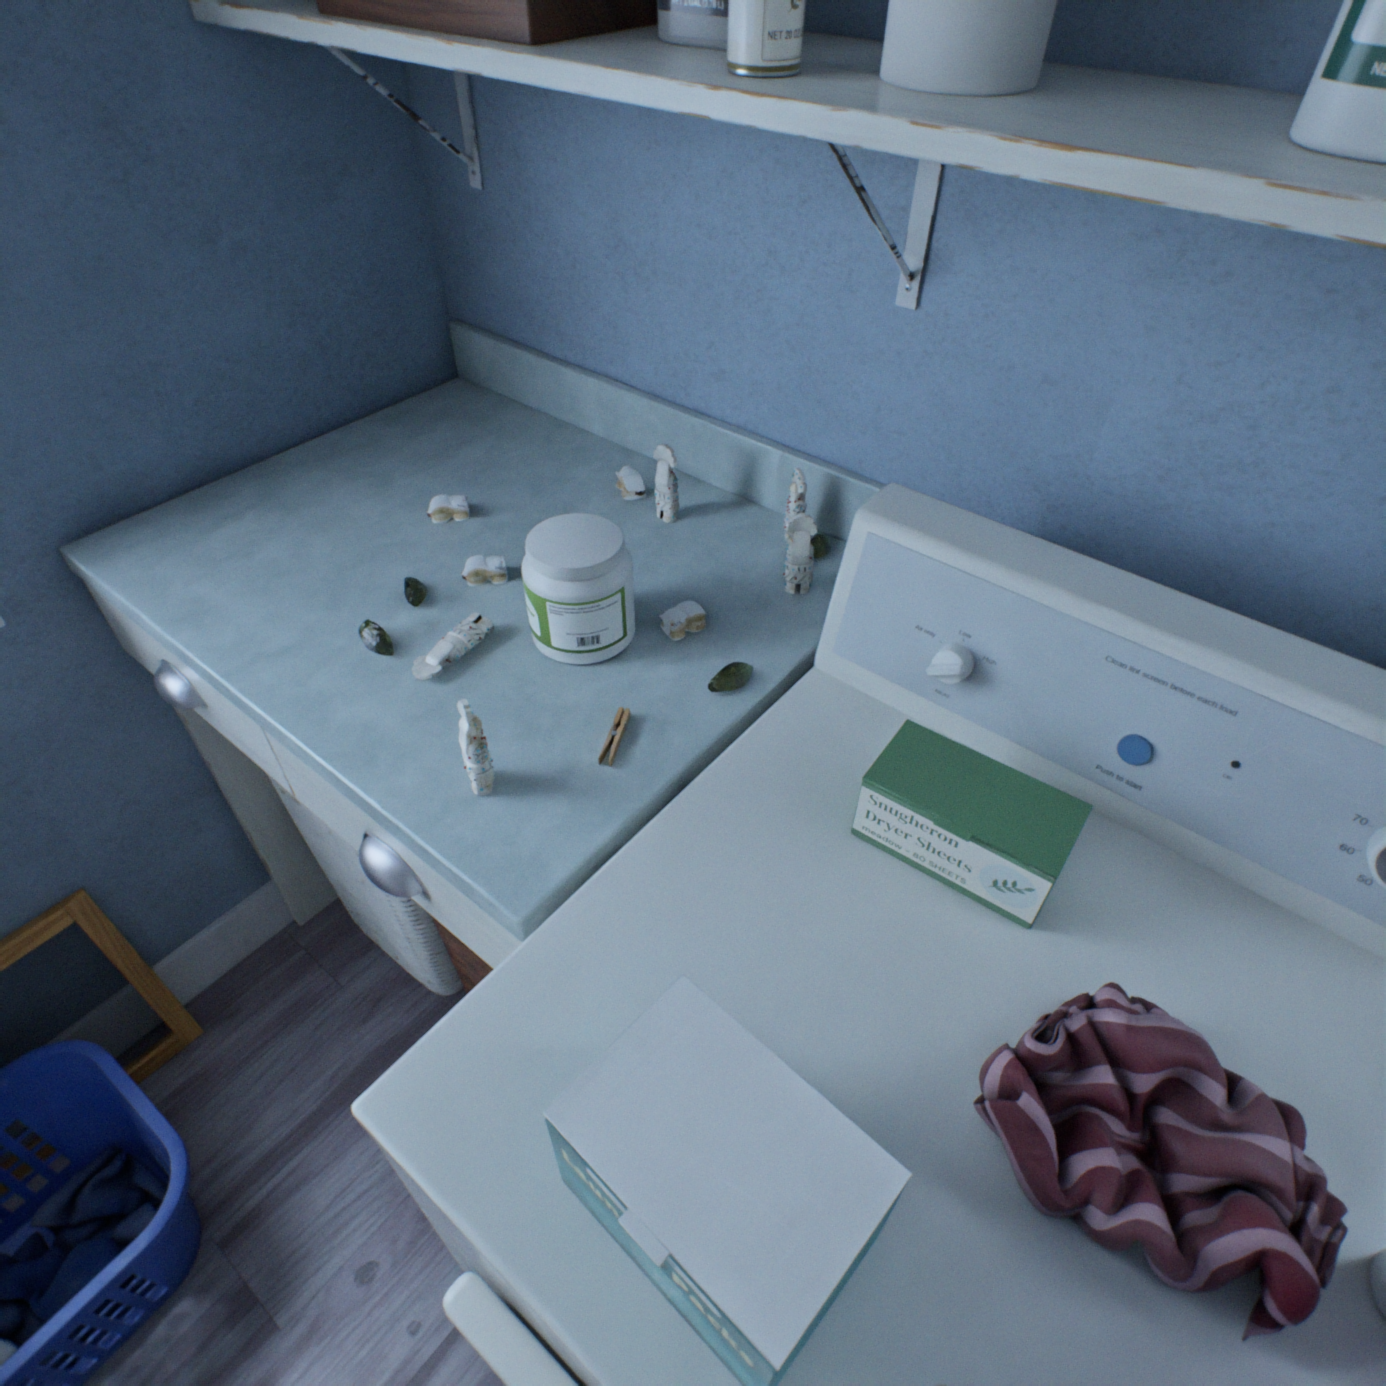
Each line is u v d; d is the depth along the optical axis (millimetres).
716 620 1004
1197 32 658
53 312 999
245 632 979
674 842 767
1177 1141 554
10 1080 1261
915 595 826
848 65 703
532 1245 545
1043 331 844
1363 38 473
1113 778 771
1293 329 719
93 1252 1268
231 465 1242
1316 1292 478
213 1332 1254
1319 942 703
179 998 1589
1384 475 733
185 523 1134
